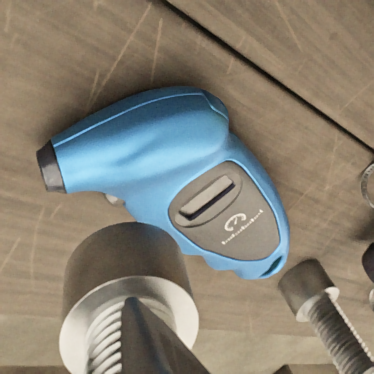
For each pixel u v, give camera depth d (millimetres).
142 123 161
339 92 234
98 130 160
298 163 250
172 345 90
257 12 184
